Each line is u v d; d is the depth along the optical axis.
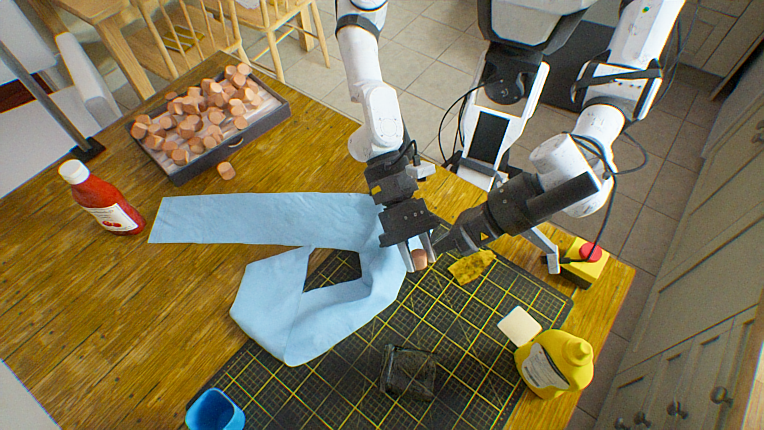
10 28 1.441
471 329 0.803
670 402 0.894
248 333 0.793
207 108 1.101
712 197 1.538
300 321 0.800
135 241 0.919
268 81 1.196
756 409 0.650
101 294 0.854
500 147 1.138
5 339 0.806
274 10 2.034
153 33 1.566
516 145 2.157
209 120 1.018
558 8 0.824
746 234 1.112
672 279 1.414
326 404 0.735
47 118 1.596
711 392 0.776
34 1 1.858
